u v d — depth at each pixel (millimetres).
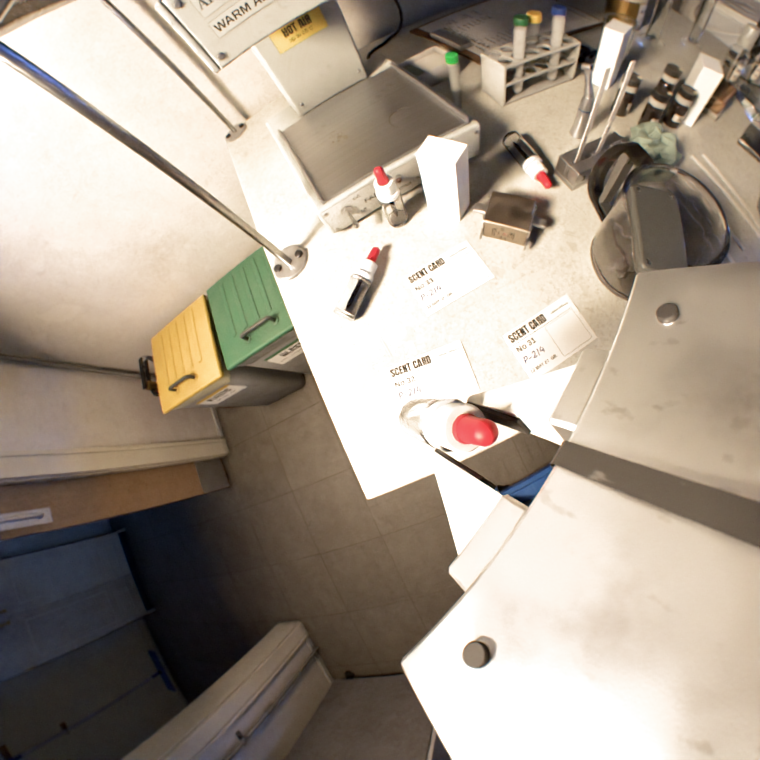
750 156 166
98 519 769
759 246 169
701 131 197
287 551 1297
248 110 482
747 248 177
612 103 249
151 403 1184
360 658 1094
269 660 931
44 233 458
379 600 1116
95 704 923
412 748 540
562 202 270
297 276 374
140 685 1228
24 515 523
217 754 499
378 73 312
